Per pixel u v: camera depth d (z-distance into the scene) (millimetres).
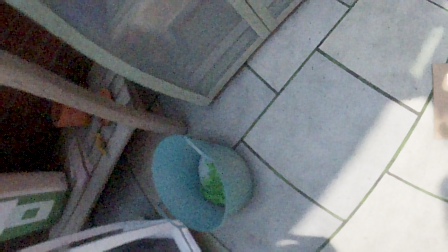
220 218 320
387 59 760
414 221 438
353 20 849
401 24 842
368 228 427
